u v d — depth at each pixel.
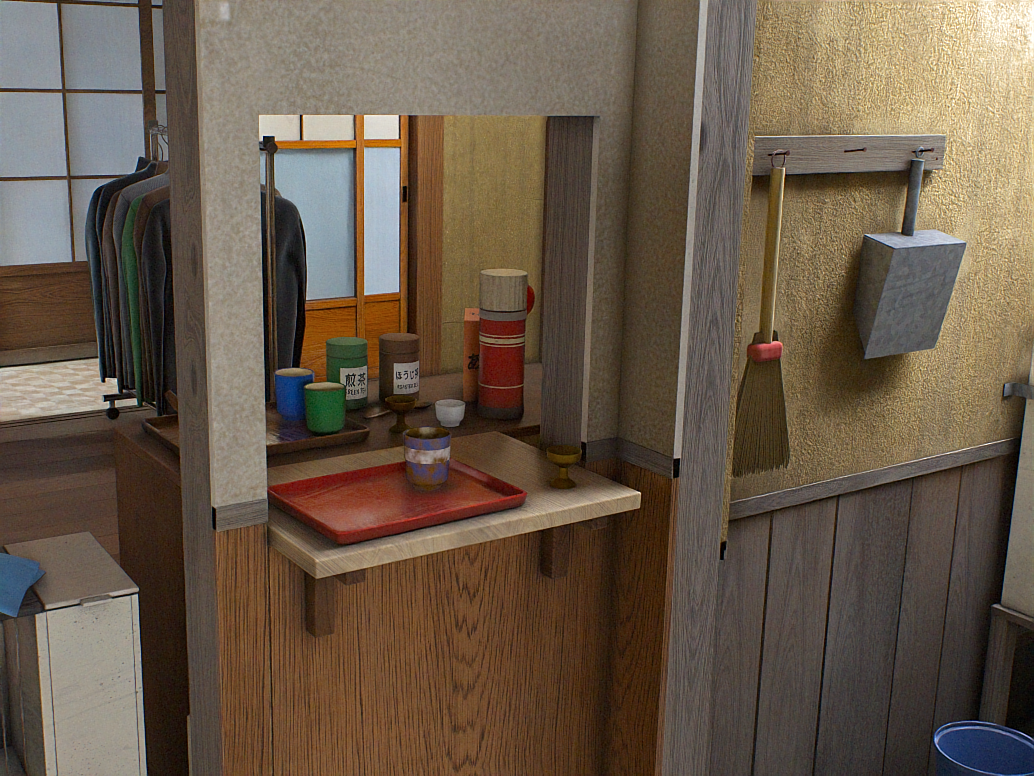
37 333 5.045
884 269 2.168
